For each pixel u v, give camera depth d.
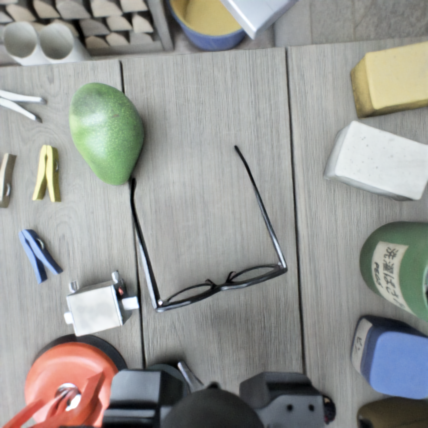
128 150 0.227
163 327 0.286
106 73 0.277
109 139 0.210
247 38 1.053
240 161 0.279
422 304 0.196
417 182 0.246
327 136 0.277
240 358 0.287
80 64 0.277
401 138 0.245
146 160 0.280
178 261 0.283
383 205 0.279
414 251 0.208
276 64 0.274
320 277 0.282
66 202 0.282
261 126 0.277
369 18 0.419
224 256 0.283
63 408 0.245
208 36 0.899
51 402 0.267
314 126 0.276
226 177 0.279
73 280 0.285
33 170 0.281
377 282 0.250
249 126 0.277
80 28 0.959
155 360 0.288
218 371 0.287
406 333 0.244
